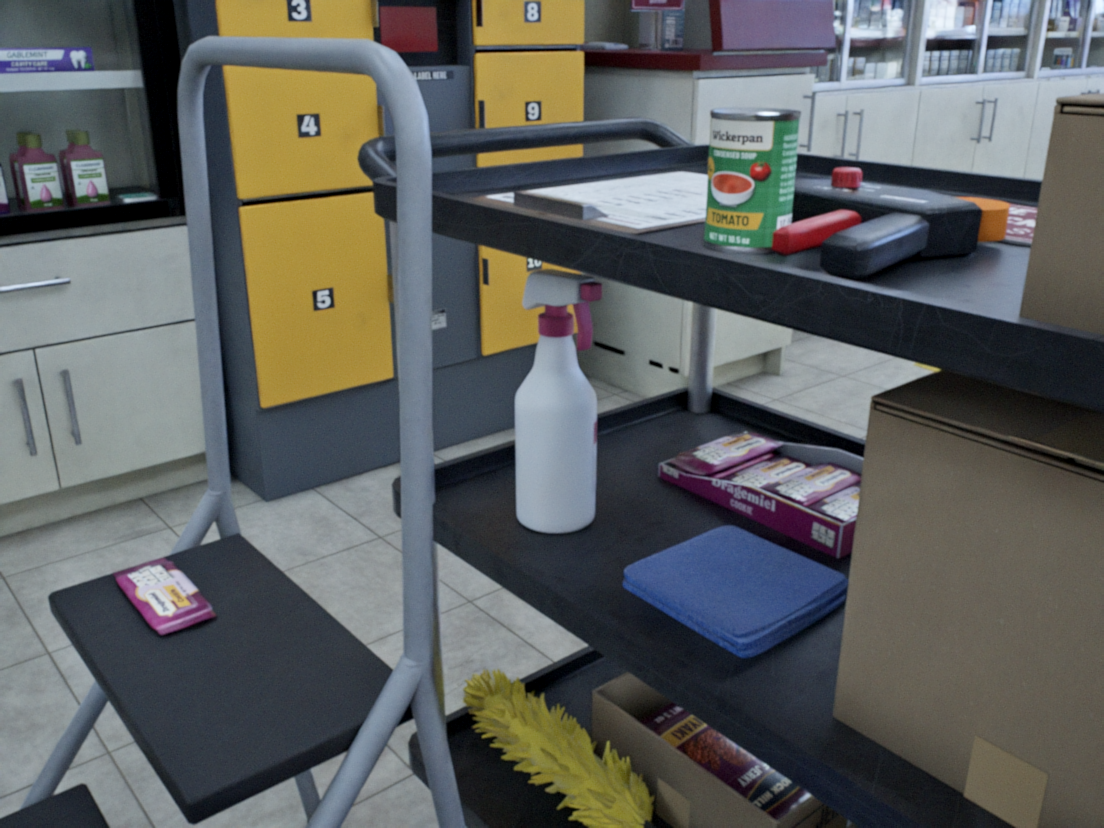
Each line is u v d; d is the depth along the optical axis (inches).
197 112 37.46
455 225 33.60
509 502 42.40
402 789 54.00
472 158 89.72
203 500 42.41
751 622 32.61
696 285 25.70
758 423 50.63
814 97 104.54
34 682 62.82
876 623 27.15
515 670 64.00
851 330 22.37
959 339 20.40
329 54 28.00
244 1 72.42
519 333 97.69
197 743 30.48
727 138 28.70
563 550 38.51
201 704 32.24
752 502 40.73
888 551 26.30
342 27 77.61
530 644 66.69
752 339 111.48
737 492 41.25
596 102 106.51
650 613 34.37
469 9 85.20
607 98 105.10
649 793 43.87
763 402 109.71
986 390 25.99
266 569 40.26
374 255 84.95
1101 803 23.26
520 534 39.73
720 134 28.88
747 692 30.29
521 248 31.07
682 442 48.53
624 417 50.28
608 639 32.20
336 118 79.37
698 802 41.33
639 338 109.70
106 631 36.13
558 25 90.67
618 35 121.62
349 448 90.49
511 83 89.08
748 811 39.02
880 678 27.47
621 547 38.73
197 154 37.89
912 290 25.46
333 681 33.37
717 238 29.83
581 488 39.33
